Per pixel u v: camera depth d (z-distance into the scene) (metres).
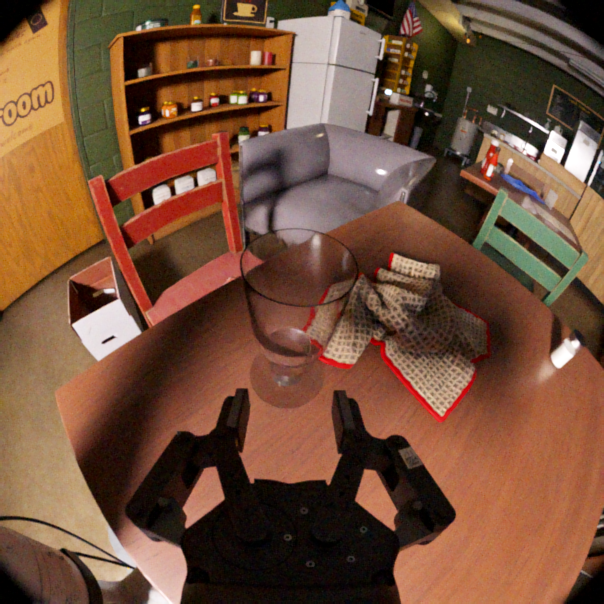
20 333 0.984
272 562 0.061
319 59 1.241
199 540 0.065
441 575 0.134
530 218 0.575
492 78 2.721
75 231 1.334
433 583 0.129
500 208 0.640
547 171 1.679
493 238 0.728
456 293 0.393
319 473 0.216
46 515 0.453
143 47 0.798
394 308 0.278
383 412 0.260
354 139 1.201
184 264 1.465
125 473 0.185
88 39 0.505
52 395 0.829
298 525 0.077
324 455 0.228
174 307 0.696
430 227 0.524
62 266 1.382
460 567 0.136
